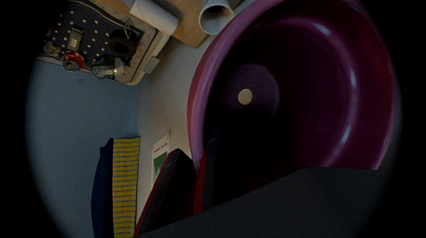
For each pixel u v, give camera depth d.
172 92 0.582
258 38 0.115
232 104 0.189
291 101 0.182
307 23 0.099
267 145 0.179
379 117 0.103
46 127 0.926
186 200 0.080
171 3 0.347
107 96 1.256
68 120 1.029
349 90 0.120
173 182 0.079
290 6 0.081
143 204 0.609
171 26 0.359
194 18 0.387
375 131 0.106
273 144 0.177
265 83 0.190
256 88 0.190
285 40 0.124
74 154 0.996
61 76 1.068
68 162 0.958
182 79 0.537
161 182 0.076
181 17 0.382
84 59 0.544
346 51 0.107
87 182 0.995
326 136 0.140
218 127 0.092
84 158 1.028
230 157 0.079
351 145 0.123
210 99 0.179
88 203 0.958
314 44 0.116
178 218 0.069
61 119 1.001
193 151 0.071
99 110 1.186
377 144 0.103
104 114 1.202
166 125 0.568
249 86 0.187
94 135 1.114
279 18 0.094
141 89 0.960
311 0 0.072
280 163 0.153
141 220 0.060
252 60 0.175
